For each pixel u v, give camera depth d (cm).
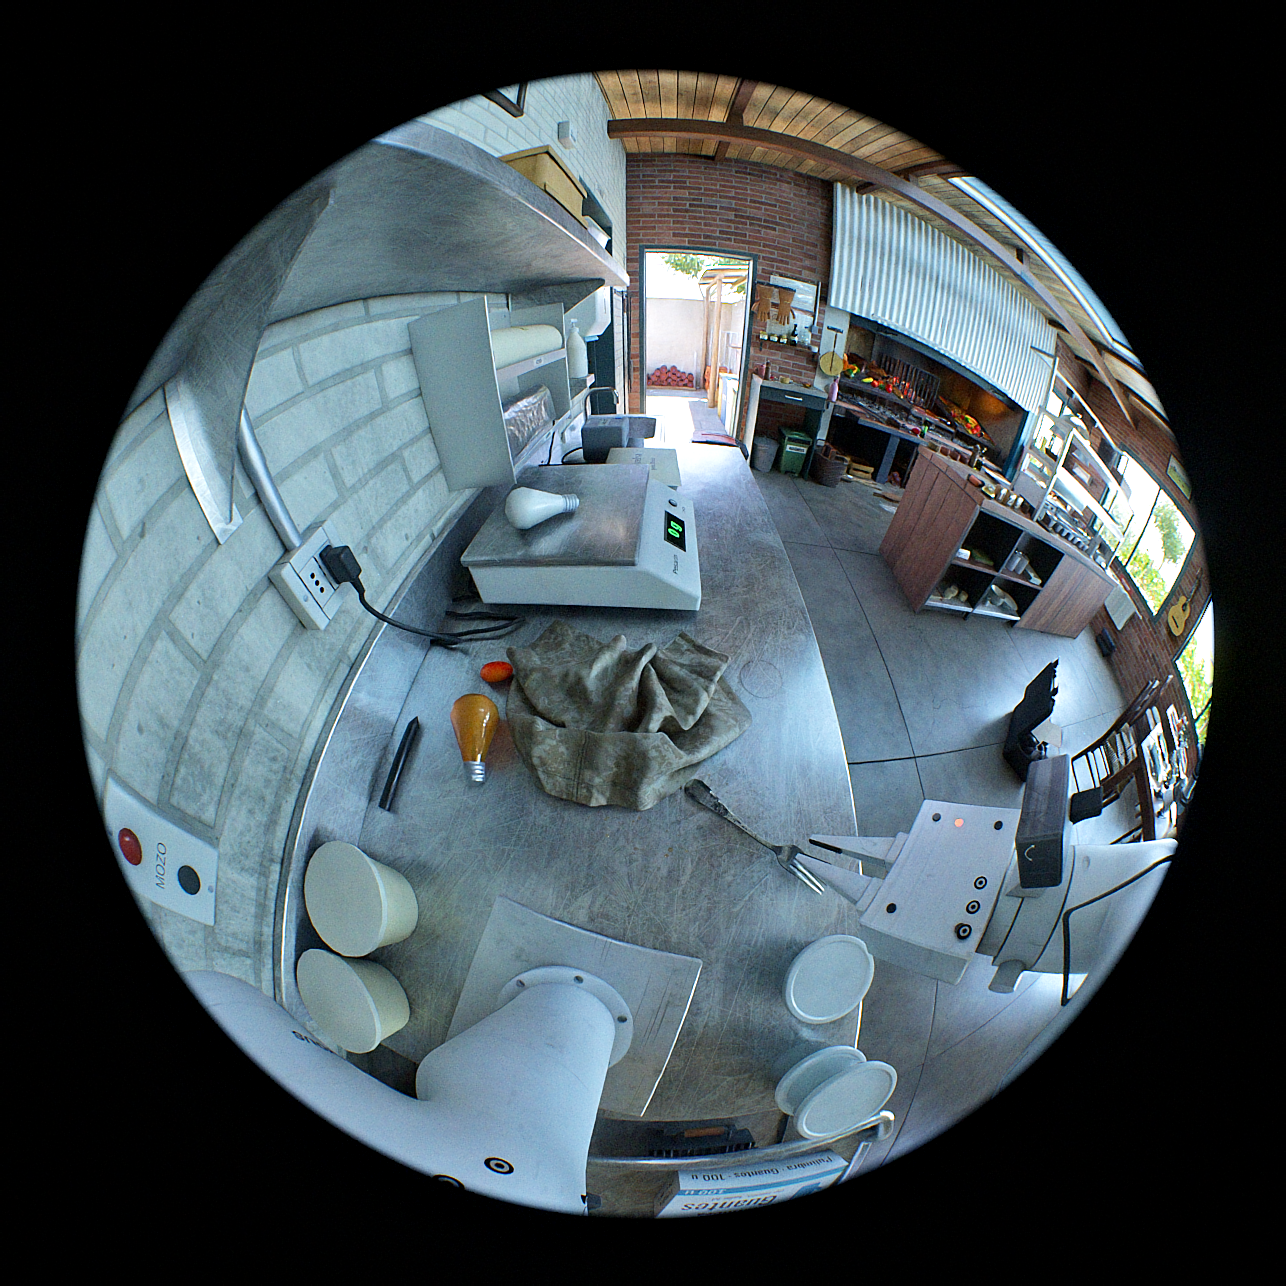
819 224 108.9
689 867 29.3
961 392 251.2
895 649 159.9
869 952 13.4
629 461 73.8
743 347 231.9
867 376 252.4
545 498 43.1
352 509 29.4
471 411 39.1
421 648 44.2
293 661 23.0
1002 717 127.5
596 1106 6.3
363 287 13.5
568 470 58.2
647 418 131.1
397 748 36.0
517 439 52.2
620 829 31.9
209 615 12.2
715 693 41.6
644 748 31.9
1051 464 79.4
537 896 27.1
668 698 40.3
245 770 15.2
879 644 162.2
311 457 21.2
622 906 26.9
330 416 21.7
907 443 332.6
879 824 105.1
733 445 206.5
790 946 23.3
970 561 143.1
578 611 50.6
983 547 151.8
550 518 47.2
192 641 10.3
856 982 16.3
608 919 26.0
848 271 137.5
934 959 8.2
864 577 197.5
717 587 53.9
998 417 213.3
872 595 186.7
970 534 149.7
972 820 12.6
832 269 142.0
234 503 13.1
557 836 31.2
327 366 17.9
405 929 21.0
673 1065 15.4
